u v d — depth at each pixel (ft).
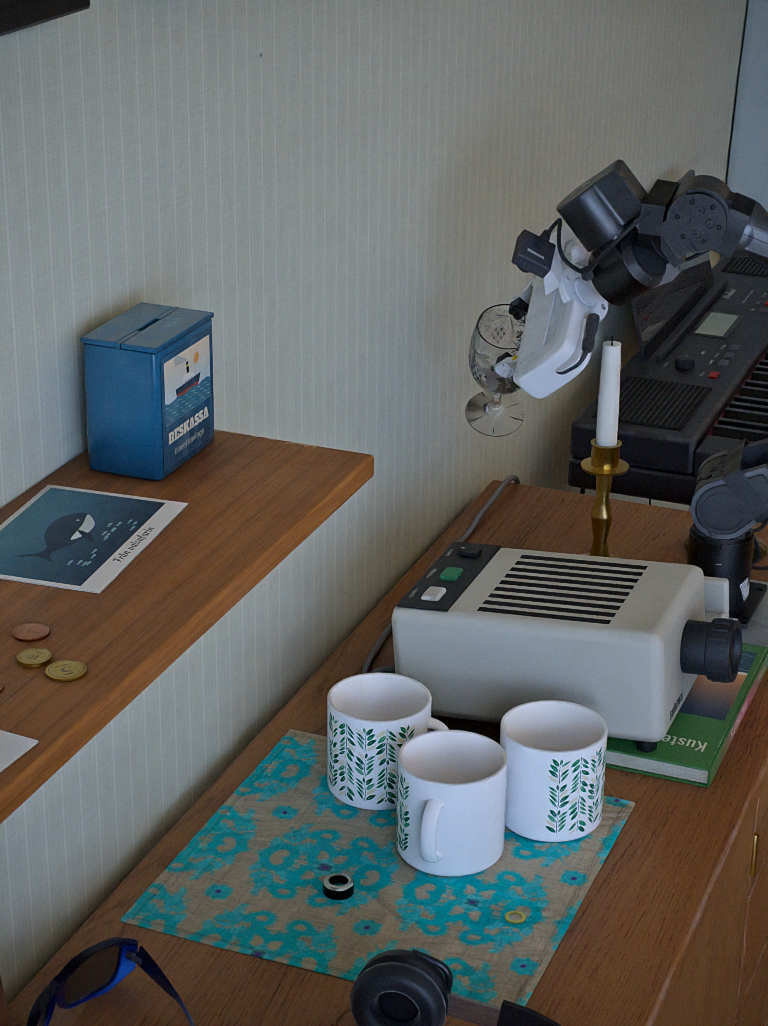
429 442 7.287
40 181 4.499
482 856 5.304
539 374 6.357
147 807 5.545
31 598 4.130
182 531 4.446
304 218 5.909
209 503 4.590
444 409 7.385
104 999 4.831
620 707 5.742
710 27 10.418
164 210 5.077
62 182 4.589
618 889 5.282
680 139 10.190
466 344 7.504
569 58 8.156
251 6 5.355
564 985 4.904
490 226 7.548
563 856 5.415
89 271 4.770
